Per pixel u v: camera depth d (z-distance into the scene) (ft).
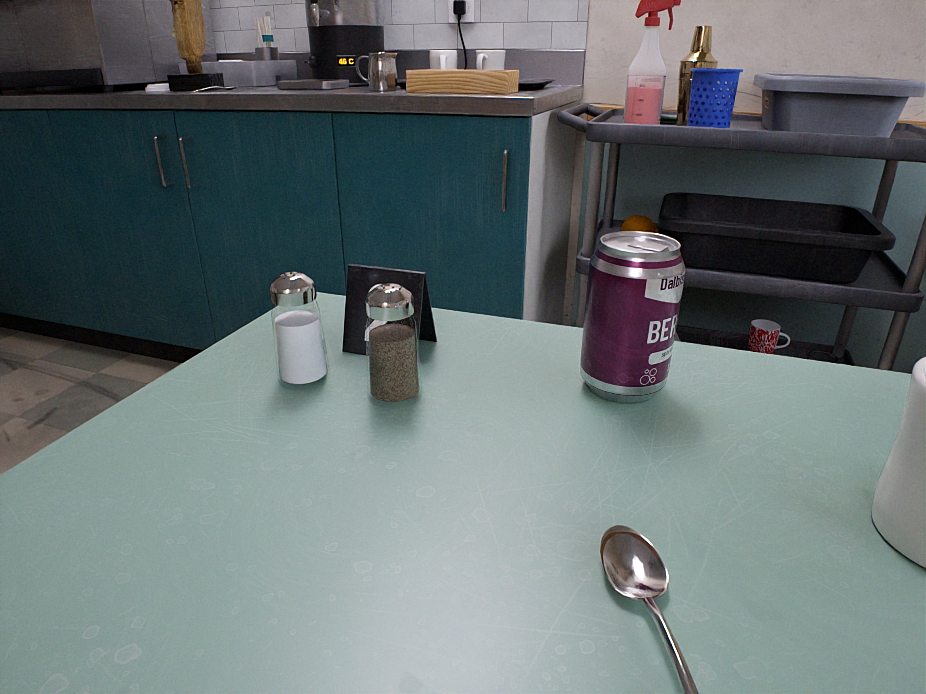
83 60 6.434
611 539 1.019
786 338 6.283
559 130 5.333
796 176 5.630
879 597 0.924
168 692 0.788
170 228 5.884
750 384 1.545
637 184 6.158
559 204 5.837
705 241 4.873
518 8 5.845
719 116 4.378
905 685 0.787
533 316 5.437
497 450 1.291
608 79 5.866
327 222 5.247
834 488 1.167
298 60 6.793
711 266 4.973
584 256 5.087
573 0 5.654
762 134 4.217
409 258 5.121
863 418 1.395
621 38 5.676
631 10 5.549
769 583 0.956
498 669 0.825
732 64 5.454
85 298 6.751
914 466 0.959
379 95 4.550
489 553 1.023
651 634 0.874
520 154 4.443
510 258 4.812
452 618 0.902
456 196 4.749
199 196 5.601
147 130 5.490
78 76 5.736
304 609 0.916
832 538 1.044
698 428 1.364
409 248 5.081
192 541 1.044
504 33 5.985
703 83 4.563
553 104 4.803
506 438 1.332
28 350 7.295
